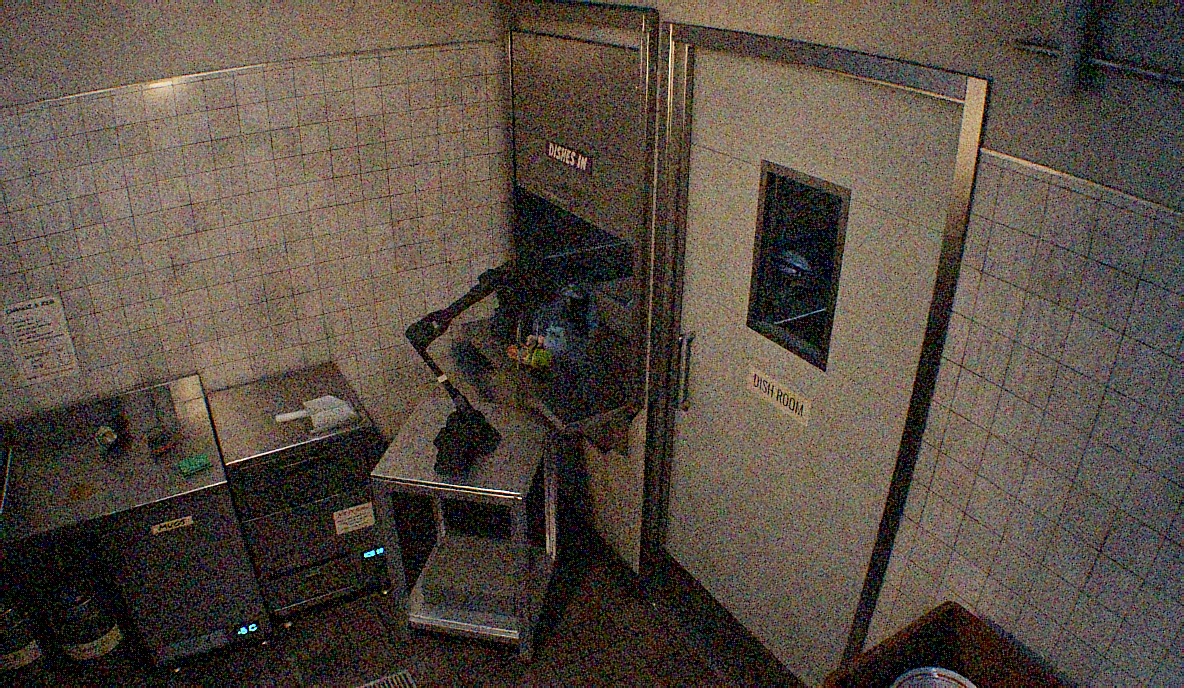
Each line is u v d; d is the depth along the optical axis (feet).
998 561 4.859
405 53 8.609
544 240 10.620
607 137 7.714
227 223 8.338
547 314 10.536
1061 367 4.185
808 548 6.942
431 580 8.842
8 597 7.574
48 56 6.639
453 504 11.389
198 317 8.573
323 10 7.939
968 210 4.500
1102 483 4.070
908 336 5.428
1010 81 4.036
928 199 4.991
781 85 5.898
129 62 7.101
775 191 6.437
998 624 4.938
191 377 8.727
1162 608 3.813
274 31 7.764
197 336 8.652
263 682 8.322
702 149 6.941
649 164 7.255
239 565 7.987
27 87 6.643
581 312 10.486
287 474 8.157
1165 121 3.311
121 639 8.036
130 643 8.236
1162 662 3.846
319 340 9.501
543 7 8.001
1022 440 4.529
